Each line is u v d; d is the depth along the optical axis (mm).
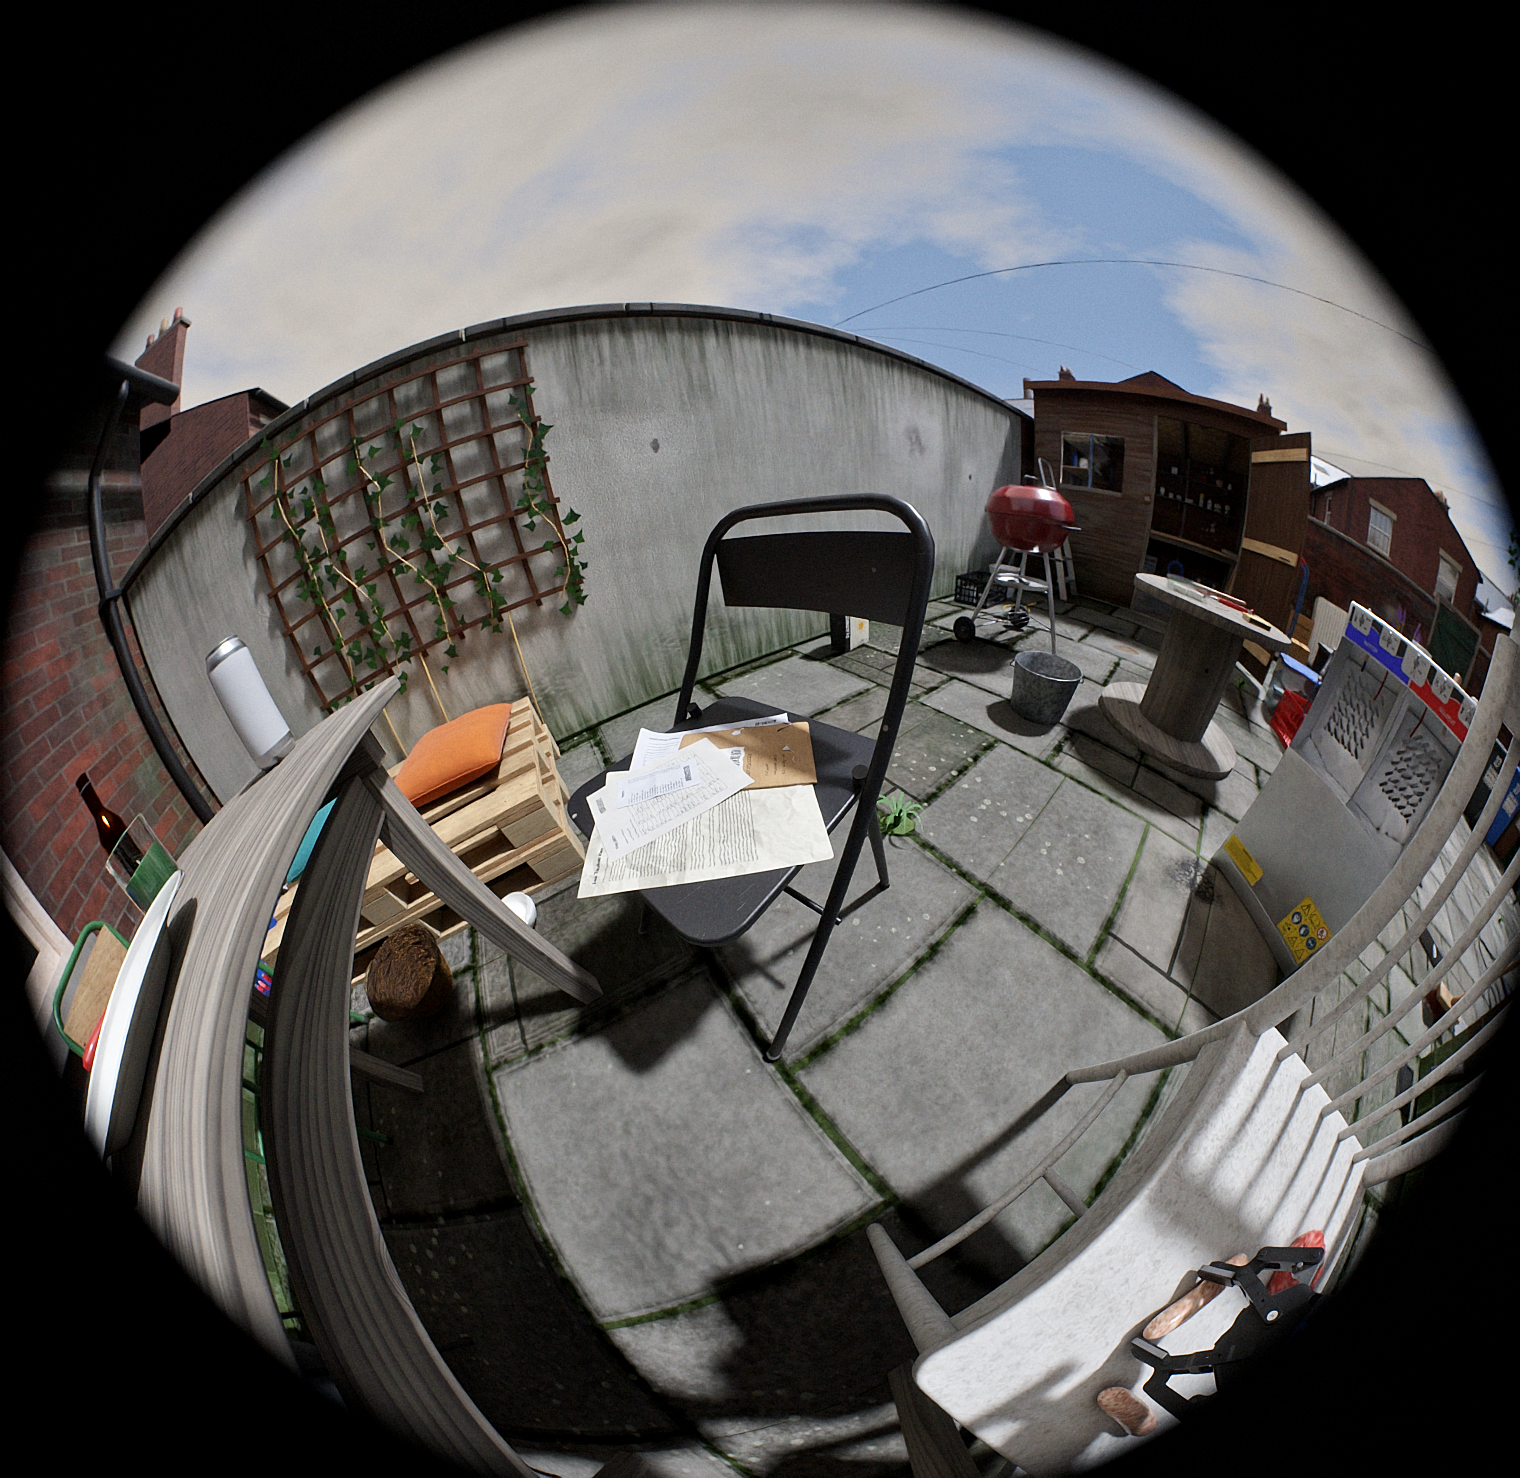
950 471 2092
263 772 198
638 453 1144
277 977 72
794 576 516
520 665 1298
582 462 1050
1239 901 475
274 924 511
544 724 1424
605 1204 315
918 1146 380
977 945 655
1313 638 1233
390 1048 473
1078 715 1235
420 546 838
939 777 1077
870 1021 578
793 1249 260
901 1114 432
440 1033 543
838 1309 152
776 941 741
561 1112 452
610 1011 636
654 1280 199
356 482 566
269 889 71
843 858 449
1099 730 1140
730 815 438
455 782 810
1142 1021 409
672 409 1104
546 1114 444
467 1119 394
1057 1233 165
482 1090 457
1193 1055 158
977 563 2786
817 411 1413
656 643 1615
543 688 1400
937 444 1906
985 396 1885
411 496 728
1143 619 2226
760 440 1369
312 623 670
